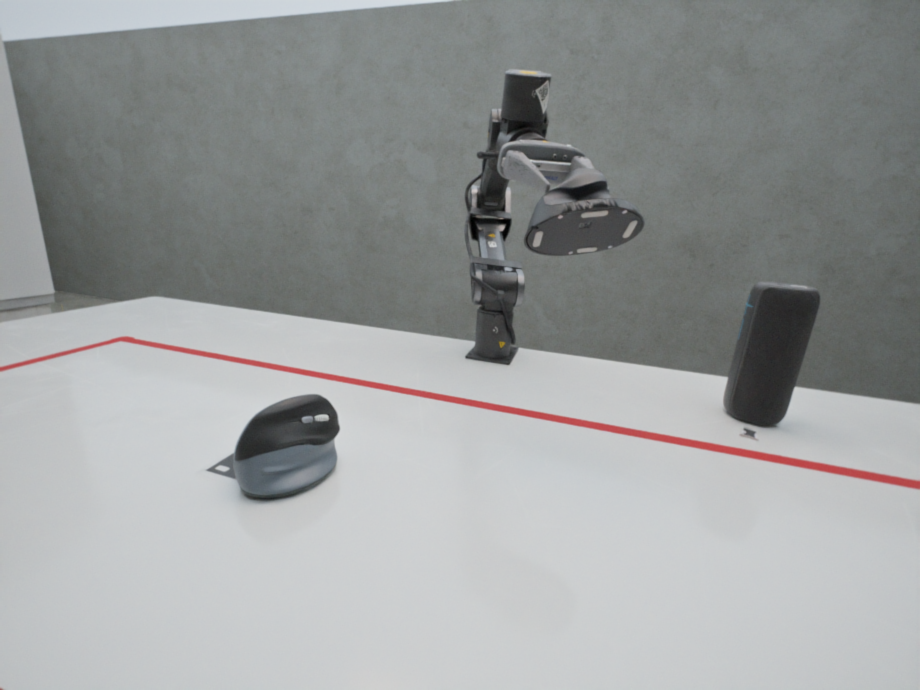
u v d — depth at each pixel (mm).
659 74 2470
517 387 644
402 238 3209
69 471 390
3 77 1201
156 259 4023
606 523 364
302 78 3140
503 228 892
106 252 4203
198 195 3690
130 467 401
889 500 419
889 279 2378
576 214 400
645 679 240
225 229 3692
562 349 3043
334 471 413
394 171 3100
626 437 512
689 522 371
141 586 280
